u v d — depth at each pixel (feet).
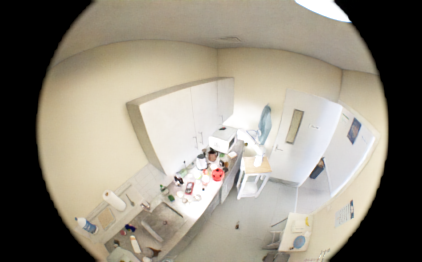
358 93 1.172
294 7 0.513
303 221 2.240
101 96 1.605
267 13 1.005
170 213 3.589
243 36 2.724
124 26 0.899
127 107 2.296
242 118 6.563
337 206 1.236
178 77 3.678
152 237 2.114
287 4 0.522
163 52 2.753
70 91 0.764
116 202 1.675
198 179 4.714
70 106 0.857
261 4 0.768
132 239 1.653
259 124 5.703
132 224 2.343
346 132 4.288
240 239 3.795
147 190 3.345
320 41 1.138
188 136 3.426
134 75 2.255
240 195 5.950
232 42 3.600
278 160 6.006
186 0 0.763
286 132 5.035
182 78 3.860
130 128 2.578
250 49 4.374
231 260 2.604
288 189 6.162
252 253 2.807
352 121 3.467
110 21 0.512
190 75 4.174
